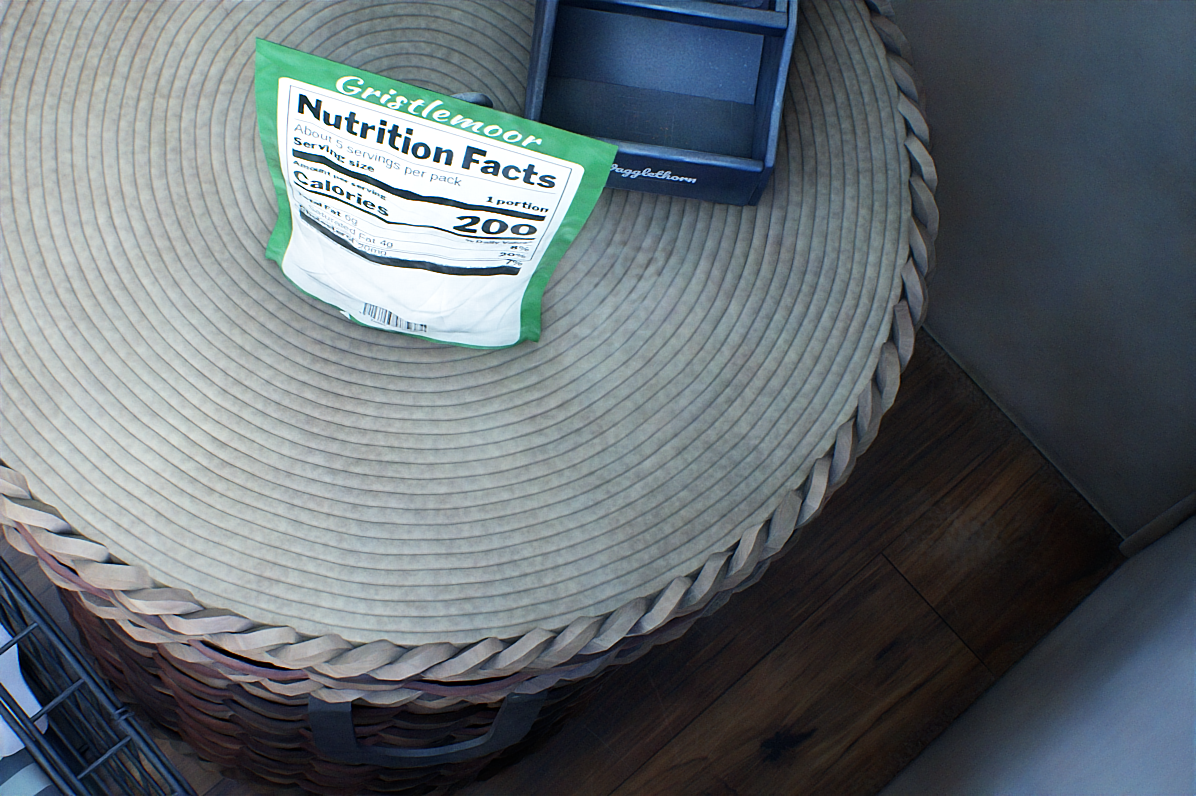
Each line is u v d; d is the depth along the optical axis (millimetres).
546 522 1012
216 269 1032
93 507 985
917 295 1077
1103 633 1385
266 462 1003
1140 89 1369
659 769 1639
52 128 1045
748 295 1066
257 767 1493
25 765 1532
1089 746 988
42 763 1101
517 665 989
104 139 1046
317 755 1395
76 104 1051
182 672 1278
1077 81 1416
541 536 1010
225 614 974
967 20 1469
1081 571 1740
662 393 1042
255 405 1012
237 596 981
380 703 1033
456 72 1085
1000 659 1705
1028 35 1426
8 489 982
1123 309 1543
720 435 1039
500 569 1001
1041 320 1640
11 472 984
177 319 1021
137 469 994
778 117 1043
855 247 1083
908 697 1685
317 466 1006
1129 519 1727
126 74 1060
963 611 1715
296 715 1224
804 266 1075
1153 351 1547
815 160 1096
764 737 1658
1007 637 1712
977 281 1678
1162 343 1531
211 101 1061
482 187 884
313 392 1018
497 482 1015
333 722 1114
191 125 1055
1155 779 782
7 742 1442
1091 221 1505
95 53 1061
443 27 1092
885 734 1672
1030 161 1517
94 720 1593
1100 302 1561
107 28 1066
